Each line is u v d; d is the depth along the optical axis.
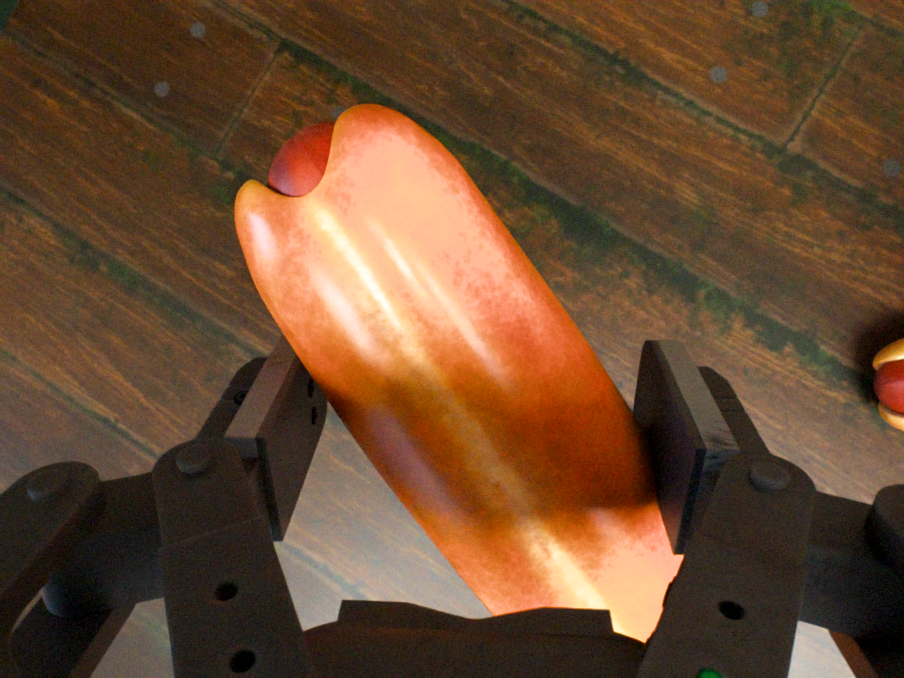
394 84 0.326
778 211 0.303
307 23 0.332
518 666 0.069
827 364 0.298
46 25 0.347
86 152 0.342
